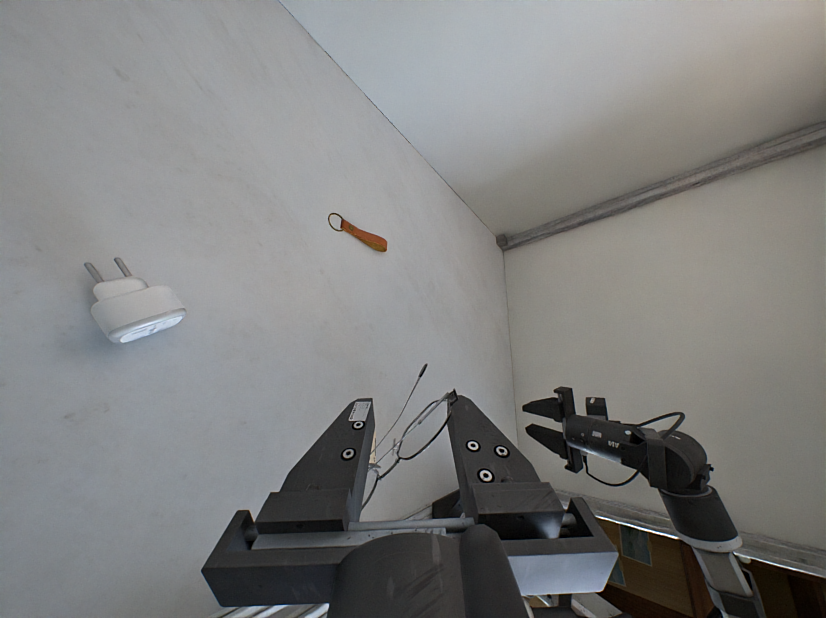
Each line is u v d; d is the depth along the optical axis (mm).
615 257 880
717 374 679
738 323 673
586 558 92
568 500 807
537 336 995
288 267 388
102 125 261
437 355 650
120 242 258
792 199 655
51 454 211
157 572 245
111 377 241
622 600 1033
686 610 971
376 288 522
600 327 868
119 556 229
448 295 736
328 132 486
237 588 95
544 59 517
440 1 442
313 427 381
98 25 269
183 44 326
